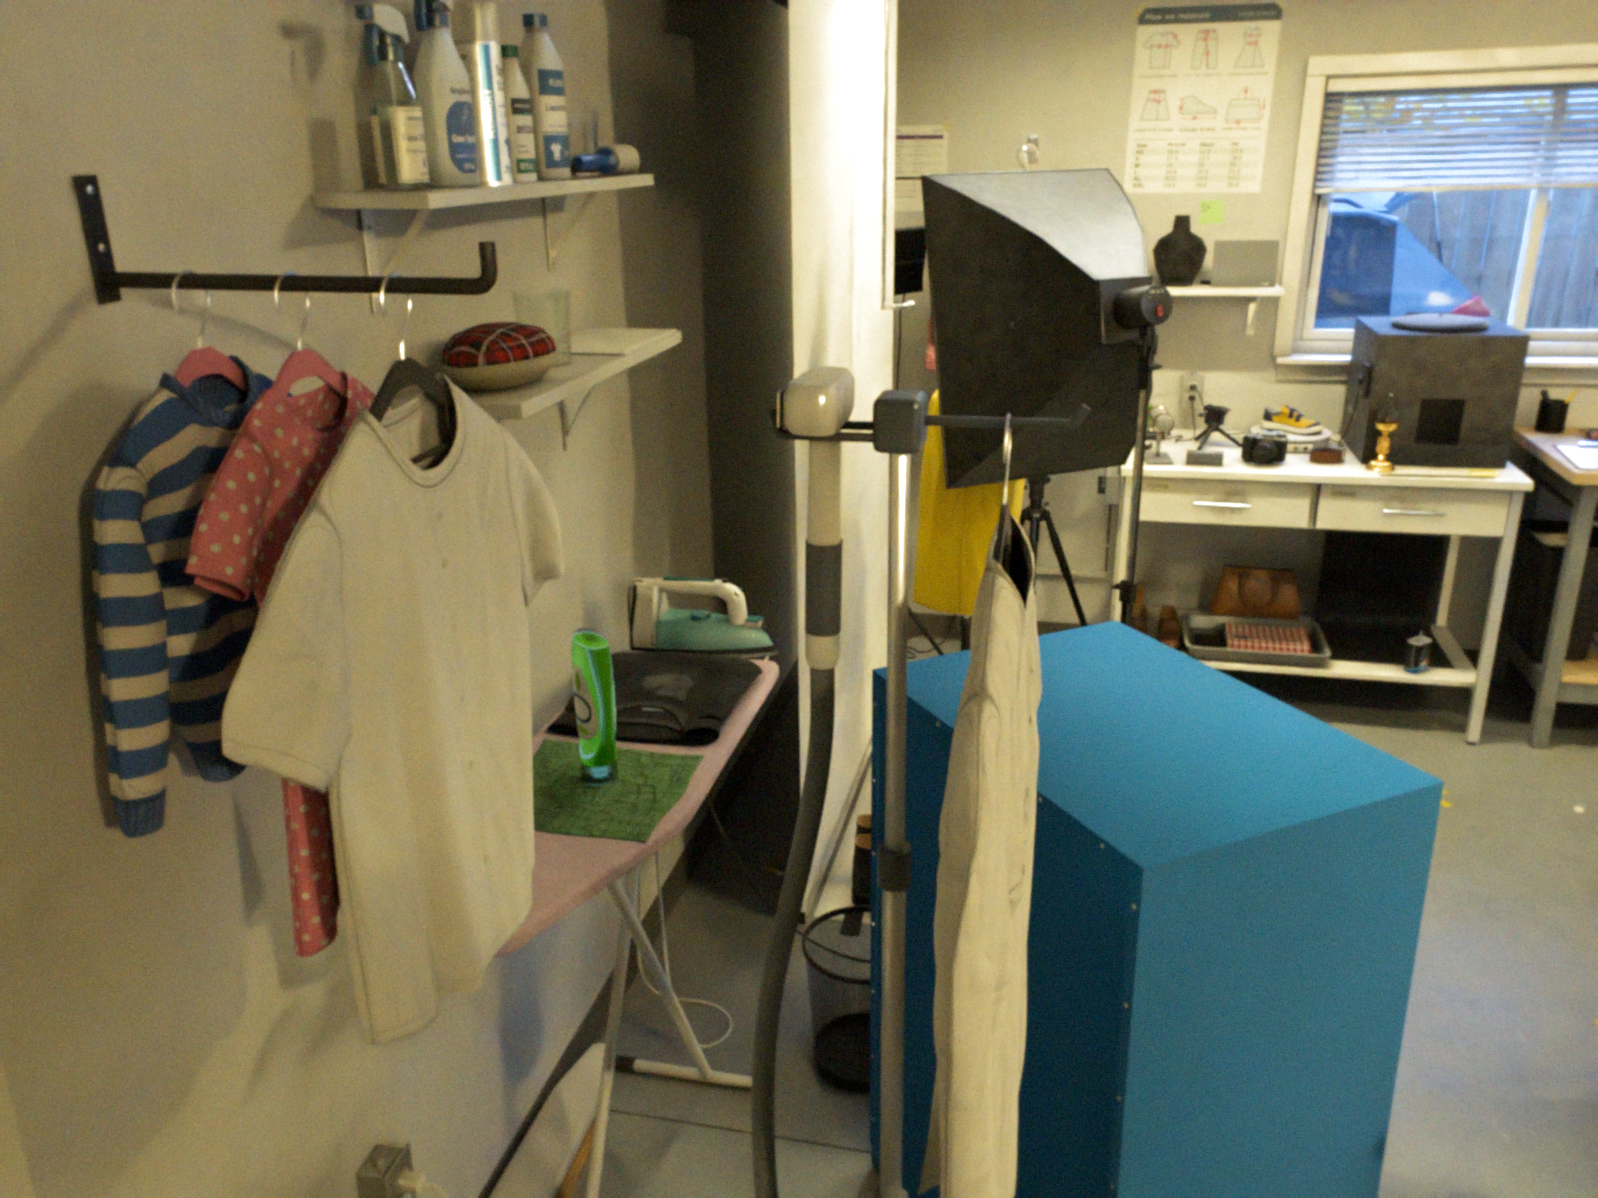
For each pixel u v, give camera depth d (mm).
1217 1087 1719
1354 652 4277
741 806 3763
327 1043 1766
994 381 2842
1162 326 4431
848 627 3531
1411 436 3933
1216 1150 1759
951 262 2865
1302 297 4361
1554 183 4051
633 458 2793
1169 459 4056
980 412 2879
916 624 4999
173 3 1363
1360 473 3895
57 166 1226
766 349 3865
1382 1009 1826
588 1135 2517
